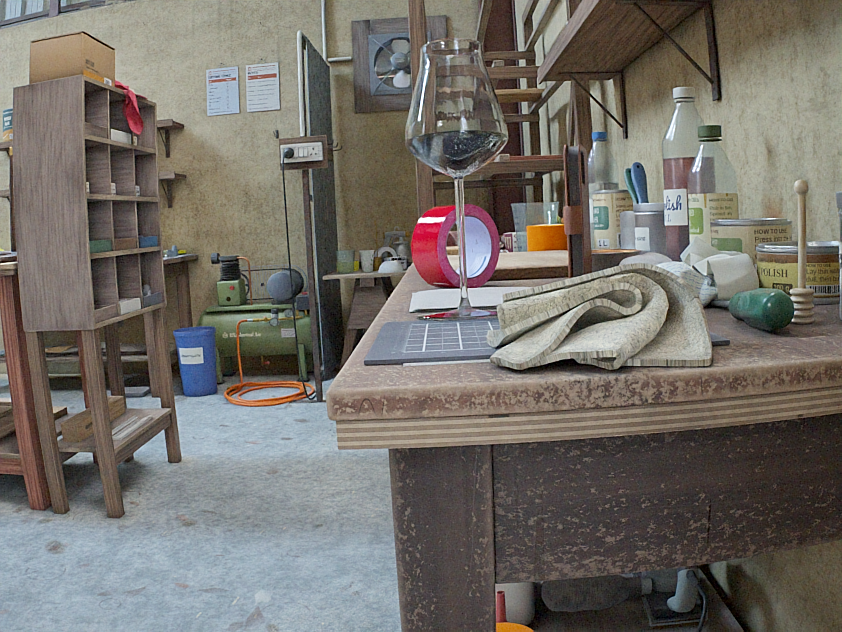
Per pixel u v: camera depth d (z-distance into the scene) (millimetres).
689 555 453
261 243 4515
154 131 2683
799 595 917
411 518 442
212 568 1848
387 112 4425
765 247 663
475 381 410
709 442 445
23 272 2111
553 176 3214
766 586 1041
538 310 480
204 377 3926
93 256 2141
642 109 1715
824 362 397
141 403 3788
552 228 1456
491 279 1036
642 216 1180
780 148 985
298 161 3540
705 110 1285
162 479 2572
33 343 2133
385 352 496
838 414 442
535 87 3214
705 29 1234
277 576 1807
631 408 406
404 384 412
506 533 454
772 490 448
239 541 2030
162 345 2725
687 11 1257
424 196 2142
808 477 446
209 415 3512
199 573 1815
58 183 2082
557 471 449
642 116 1720
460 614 447
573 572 455
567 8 2102
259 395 3919
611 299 479
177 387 4178
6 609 1507
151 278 2735
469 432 409
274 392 3980
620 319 454
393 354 487
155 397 3924
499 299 758
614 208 1461
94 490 2433
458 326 598
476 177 4449
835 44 783
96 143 2224
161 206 4508
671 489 449
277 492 2438
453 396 403
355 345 4169
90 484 2495
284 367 4583
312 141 3578
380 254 3945
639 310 489
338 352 4262
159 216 2714
